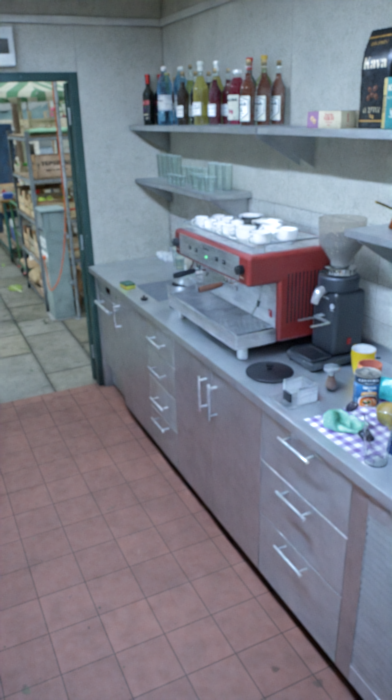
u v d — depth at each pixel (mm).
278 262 2221
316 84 2374
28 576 2482
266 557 2263
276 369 2213
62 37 3361
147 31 3555
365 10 2054
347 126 1955
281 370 2208
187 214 3746
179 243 2714
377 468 1617
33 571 2509
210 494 2680
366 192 2231
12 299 6334
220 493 2568
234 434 2320
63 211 5305
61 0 3293
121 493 3019
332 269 2160
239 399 2220
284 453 1982
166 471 3195
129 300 3200
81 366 4580
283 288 2272
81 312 5843
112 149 3706
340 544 1771
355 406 1926
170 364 2841
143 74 3632
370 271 2285
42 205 5564
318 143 2436
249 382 2156
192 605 2313
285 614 2257
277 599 2329
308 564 1973
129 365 3491
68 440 3529
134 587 2410
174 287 2927
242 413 2219
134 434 3575
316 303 2197
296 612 2119
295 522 2001
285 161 2675
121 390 4035
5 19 3186
